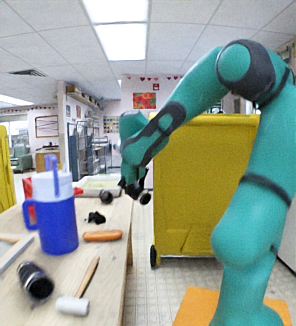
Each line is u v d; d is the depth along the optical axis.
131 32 2.199
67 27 1.960
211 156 1.560
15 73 3.216
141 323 1.170
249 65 0.315
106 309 0.434
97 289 0.503
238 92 0.356
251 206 0.361
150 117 1.412
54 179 0.621
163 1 1.582
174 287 1.514
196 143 1.553
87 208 1.127
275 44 2.276
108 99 6.850
